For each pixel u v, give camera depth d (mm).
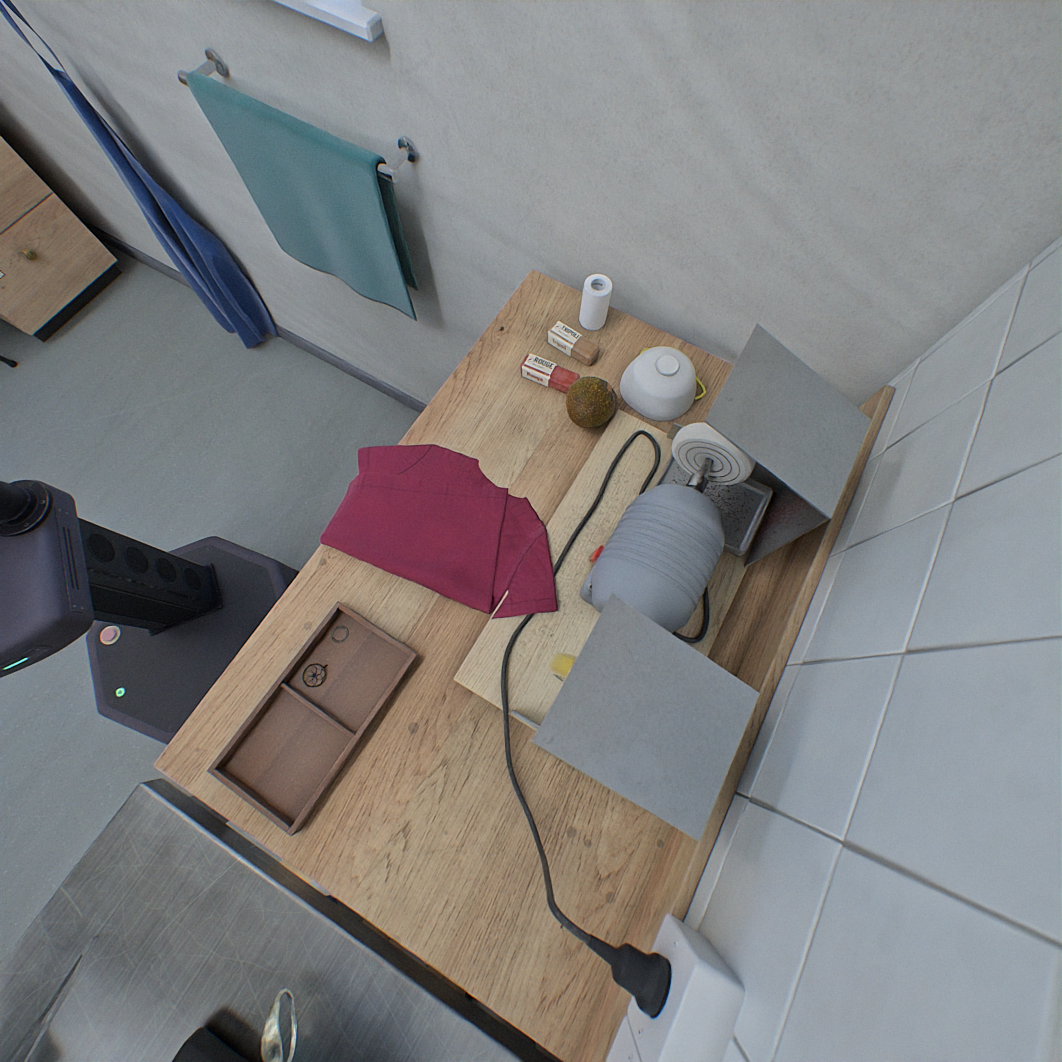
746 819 474
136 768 1390
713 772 401
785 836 406
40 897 1288
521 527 697
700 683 410
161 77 991
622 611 399
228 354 1834
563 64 597
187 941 537
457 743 608
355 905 552
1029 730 263
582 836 580
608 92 597
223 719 609
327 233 1007
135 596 1066
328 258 1097
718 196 633
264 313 1758
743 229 652
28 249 1603
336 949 539
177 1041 510
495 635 629
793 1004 312
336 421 1757
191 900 549
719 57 516
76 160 1511
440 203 889
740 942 390
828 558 607
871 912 294
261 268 1481
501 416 756
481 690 607
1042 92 424
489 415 756
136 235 1775
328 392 1794
